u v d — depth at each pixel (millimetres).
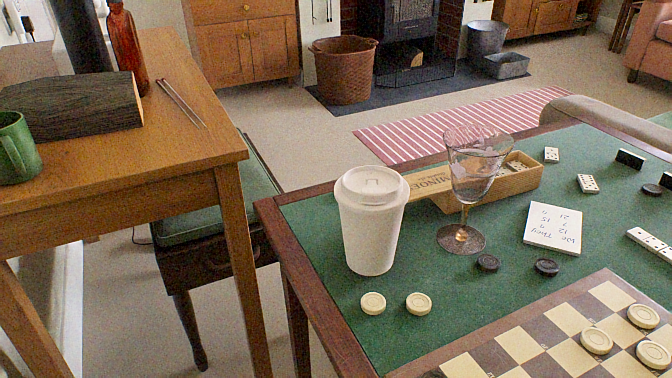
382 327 536
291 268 619
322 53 2597
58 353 933
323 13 2803
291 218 711
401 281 596
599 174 804
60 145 835
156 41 1376
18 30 1574
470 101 2797
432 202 741
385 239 565
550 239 652
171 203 842
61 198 721
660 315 530
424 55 3333
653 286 583
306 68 2942
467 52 3306
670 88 2924
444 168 733
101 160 788
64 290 1377
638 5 3280
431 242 660
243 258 971
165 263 1019
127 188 791
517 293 576
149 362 1304
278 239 669
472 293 578
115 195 788
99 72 992
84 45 953
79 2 914
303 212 723
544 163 837
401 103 2786
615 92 2882
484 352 492
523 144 898
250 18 2615
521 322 524
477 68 3245
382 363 496
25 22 1584
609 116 1157
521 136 925
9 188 719
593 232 673
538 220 689
